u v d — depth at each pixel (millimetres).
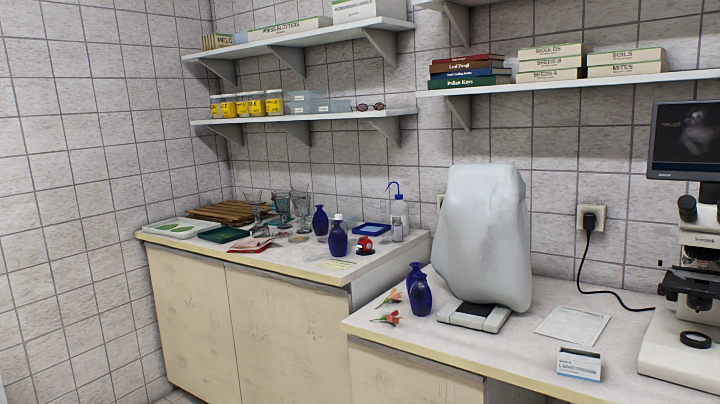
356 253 1657
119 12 2070
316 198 2260
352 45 1955
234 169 2596
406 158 1906
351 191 2118
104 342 2129
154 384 2347
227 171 2612
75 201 1983
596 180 1493
